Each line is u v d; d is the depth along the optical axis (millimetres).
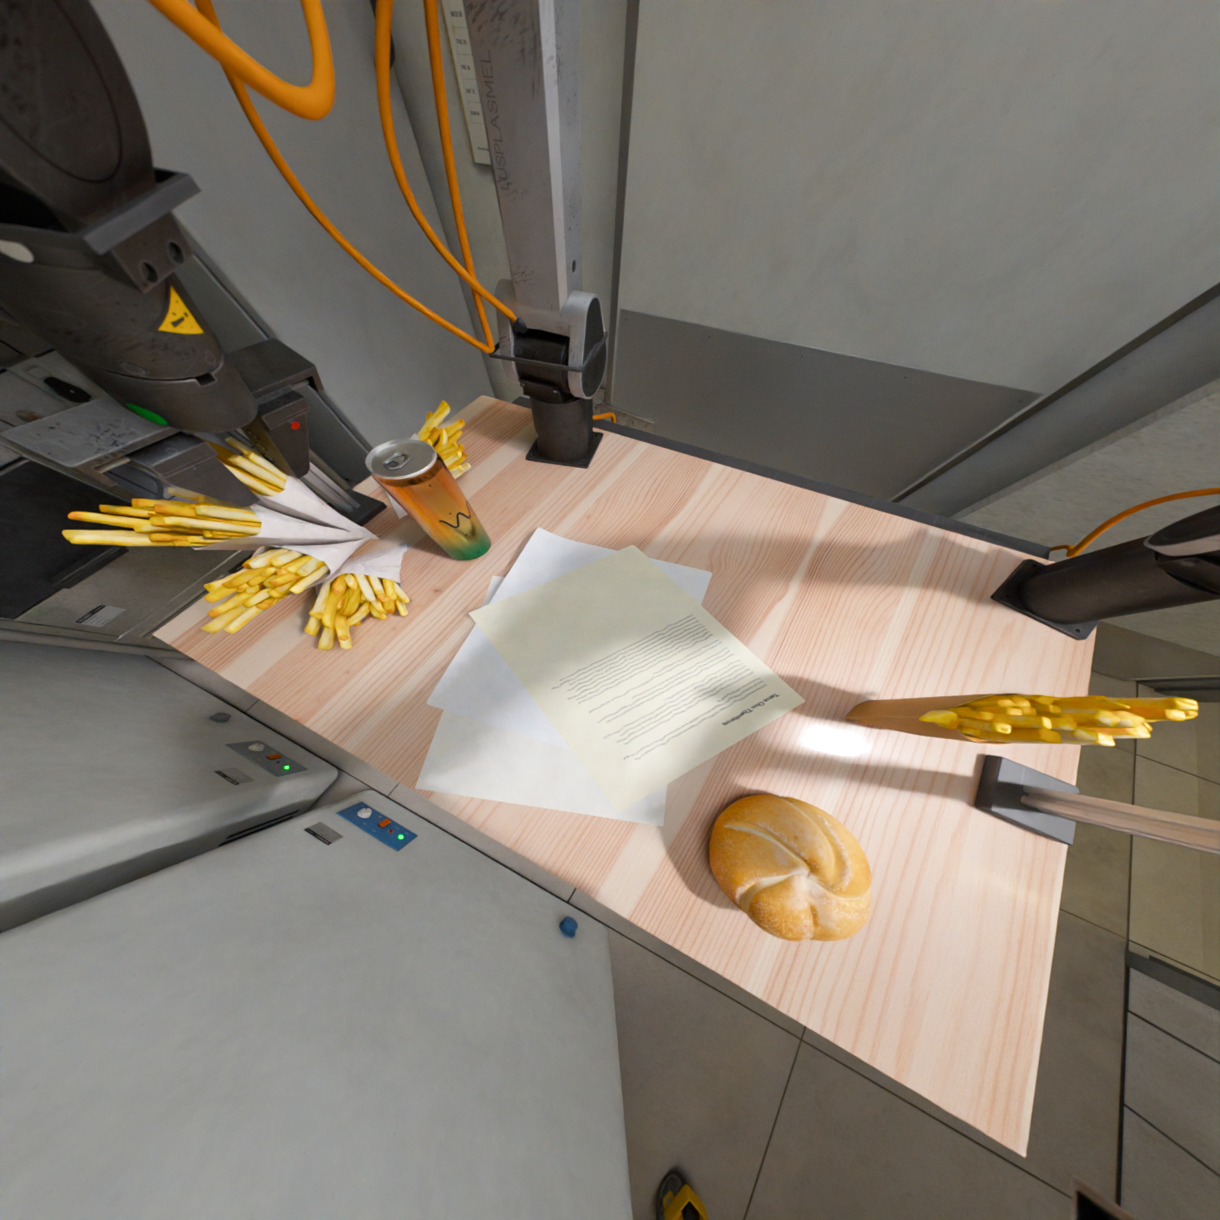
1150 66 370
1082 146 423
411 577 362
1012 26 379
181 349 133
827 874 202
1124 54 370
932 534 373
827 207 546
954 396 698
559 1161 344
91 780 535
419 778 277
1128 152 415
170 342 129
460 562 369
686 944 230
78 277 103
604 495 407
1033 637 319
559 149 191
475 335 1051
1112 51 371
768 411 884
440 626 337
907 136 464
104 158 87
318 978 407
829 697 299
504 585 347
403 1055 371
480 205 790
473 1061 394
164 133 473
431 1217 277
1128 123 400
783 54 447
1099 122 406
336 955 442
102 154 86
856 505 392
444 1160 310
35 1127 240
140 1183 237
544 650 322
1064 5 361
